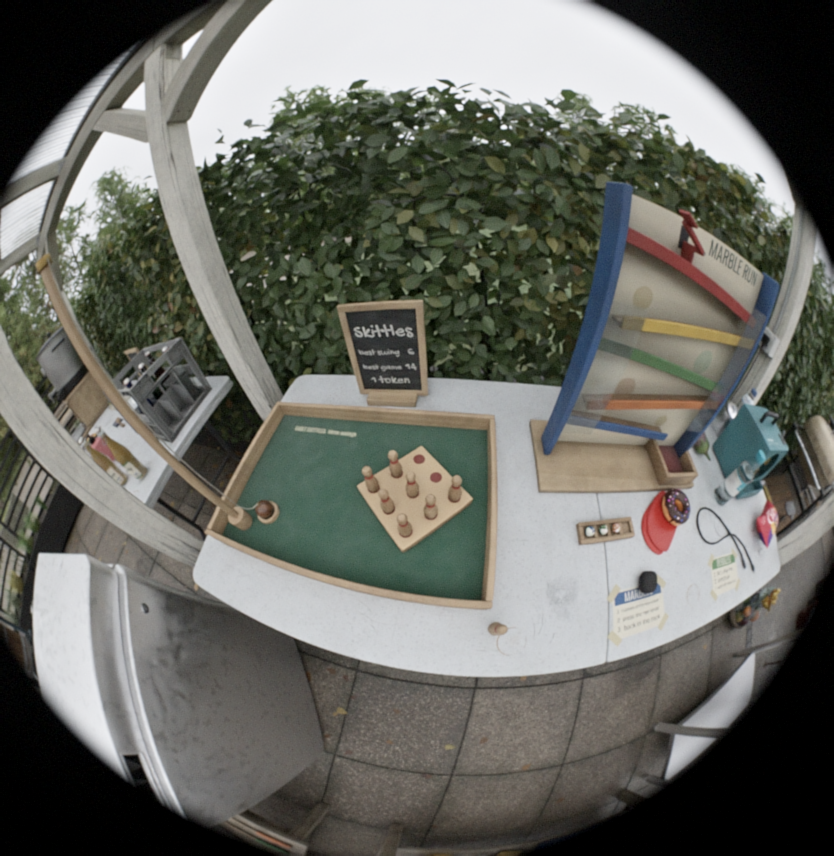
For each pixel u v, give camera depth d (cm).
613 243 22.6
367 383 74.7
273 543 47.7
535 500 50.3
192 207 42.4
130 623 21.6
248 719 29.7
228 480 149.9
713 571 23.9
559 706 48.8
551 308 70.9
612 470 49.4
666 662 39.8
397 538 45.1
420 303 54.2
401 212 55.6
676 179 21.5
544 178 52.7
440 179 47.0
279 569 45.3
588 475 49.9
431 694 65.8
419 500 50.0
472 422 61.8
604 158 28.8
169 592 39.5
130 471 58.2
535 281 62.9
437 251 61.6
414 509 48.8
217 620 49.9
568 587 36.4
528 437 61.8
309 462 61.7
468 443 60.7
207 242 52.7
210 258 55.8
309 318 84.0
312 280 71.6
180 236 45.9
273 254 94.9
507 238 62.4
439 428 64.8
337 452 63.0
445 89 26.6
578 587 35.8
